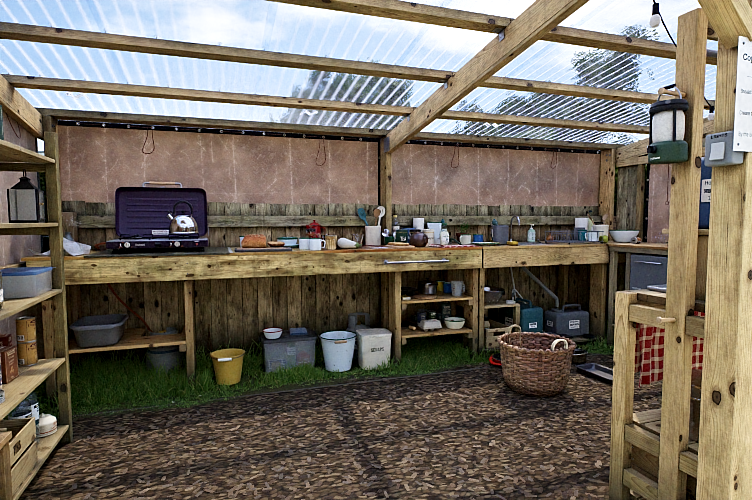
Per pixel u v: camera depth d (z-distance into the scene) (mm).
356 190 4023
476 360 3701
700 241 1564
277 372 3359
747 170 1216
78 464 2158
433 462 2170
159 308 3554
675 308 1545
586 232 4050
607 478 2032
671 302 1558
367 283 4074
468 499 1882
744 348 1257
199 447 2320
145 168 3487
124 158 3438
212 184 3646
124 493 1928
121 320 3219
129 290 3478
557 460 2185
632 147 4472
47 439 2192
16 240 2782
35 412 2125
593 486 1971
